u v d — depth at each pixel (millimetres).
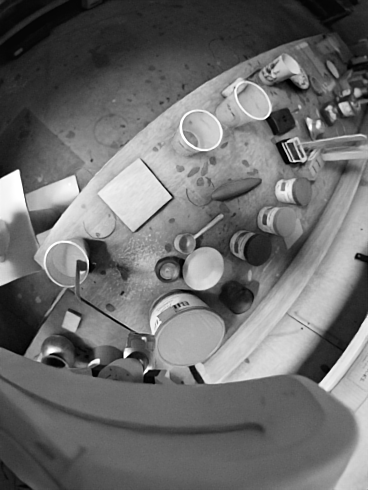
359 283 429
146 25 909
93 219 412
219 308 580
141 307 496
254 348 542
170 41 1029
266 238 469
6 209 445
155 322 423
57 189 1080
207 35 1089
